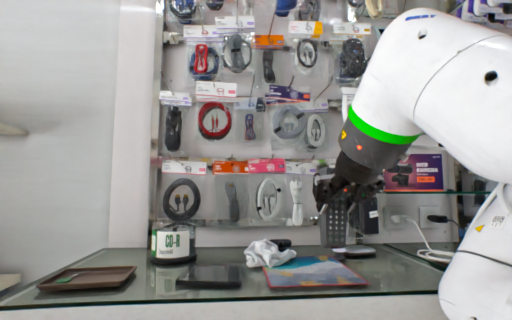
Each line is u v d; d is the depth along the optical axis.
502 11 0.977
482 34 0.226
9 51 0.925
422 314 0.505
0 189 0.883
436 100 0.234
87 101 0.933
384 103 0.306
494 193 0.499
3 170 0.889
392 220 0.963
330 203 0.506
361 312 0.495
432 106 0.239
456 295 0.393
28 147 0.902
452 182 0.988
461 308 0.384
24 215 0.882
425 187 0.835
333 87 0.998
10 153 0.896
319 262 0.687
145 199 0.902
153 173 0.883
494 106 0.194
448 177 1.007
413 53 0.258
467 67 0.216
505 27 1.086
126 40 0.945
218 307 0.474
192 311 0.469
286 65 0.989
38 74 0.927
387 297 0.503
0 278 0.808
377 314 0.498
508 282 0.350
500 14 0.978
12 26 0.934
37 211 0.887
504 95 0.191
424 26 0.261
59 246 0.883
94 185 0.910
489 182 0.912
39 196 0.891
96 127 0.928
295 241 0.934
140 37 0.950
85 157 0.916
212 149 0.937
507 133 0.186
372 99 0.316
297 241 0.935
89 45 0.951
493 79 0.202
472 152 0.212
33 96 0.919
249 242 0.920
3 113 0.905
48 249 0.879
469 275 0.391
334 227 0.503
